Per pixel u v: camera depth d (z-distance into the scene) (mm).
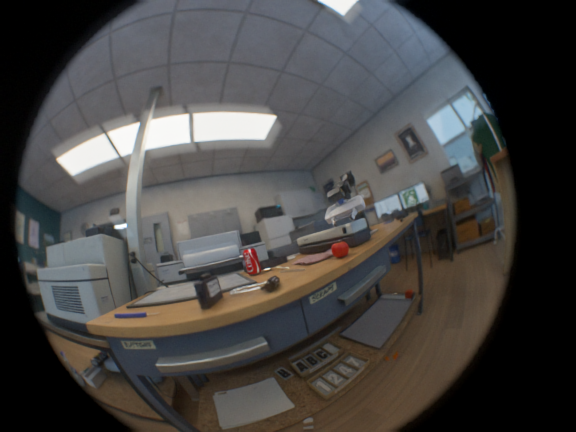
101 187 1825
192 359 202
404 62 685
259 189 3510
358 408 204
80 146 808
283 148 2888
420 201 1574
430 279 943
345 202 632
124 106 885
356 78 1273
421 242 1722
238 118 1813
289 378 521
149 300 382
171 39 478
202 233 2410
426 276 1051
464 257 671
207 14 348
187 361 193
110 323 163
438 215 1379
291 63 1101
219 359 213
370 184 2628
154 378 404
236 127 1979
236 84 1285
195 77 1024
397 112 1595
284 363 671
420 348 342
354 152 2796
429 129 1165
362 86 1407
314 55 983
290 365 638
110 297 355
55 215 1120
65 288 172
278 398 372
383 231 662
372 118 2125
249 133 2187
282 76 1282
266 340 287
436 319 442
